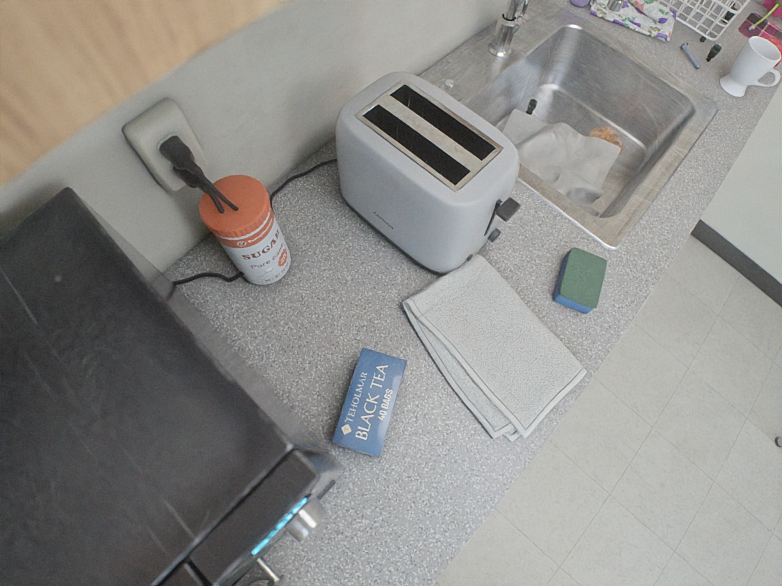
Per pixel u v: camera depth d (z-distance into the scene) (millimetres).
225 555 286
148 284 362
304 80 634
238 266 620
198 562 283
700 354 1611
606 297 692
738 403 1539
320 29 586
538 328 642
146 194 550
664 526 1364
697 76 922
